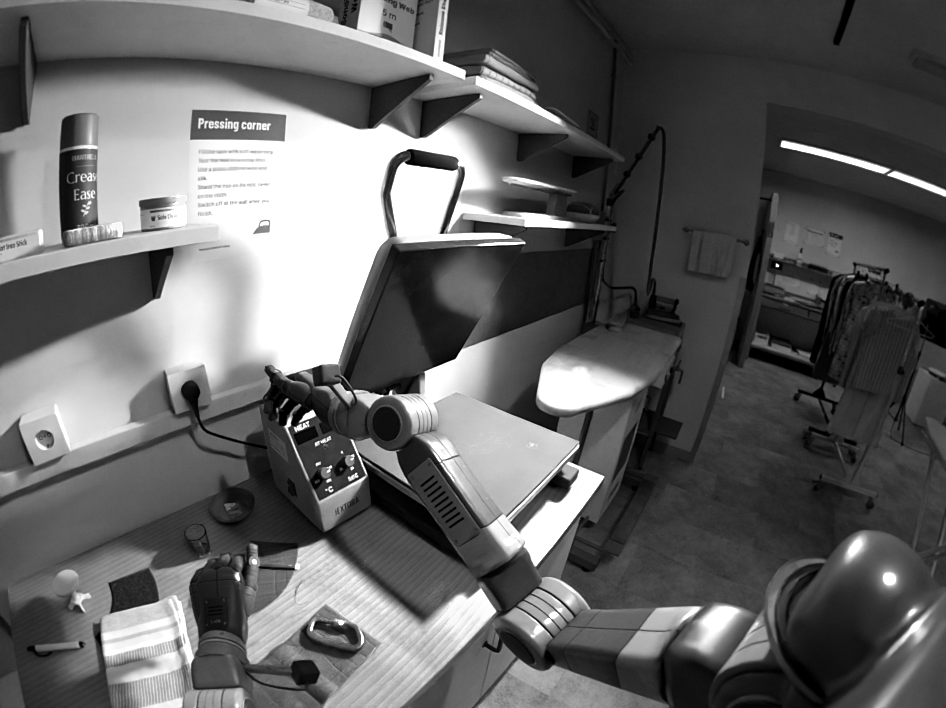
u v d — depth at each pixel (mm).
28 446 377
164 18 305
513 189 1431
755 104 1623
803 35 1083
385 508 828
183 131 527
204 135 562
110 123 408
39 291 388
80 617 365
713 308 2118
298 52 548
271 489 824
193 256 627
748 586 1409
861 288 2256
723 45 1515
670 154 2022
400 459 444
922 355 3311
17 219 321
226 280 702
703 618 231
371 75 723
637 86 1995
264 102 633
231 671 275
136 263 536
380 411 449
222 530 675
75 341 465
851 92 1240
